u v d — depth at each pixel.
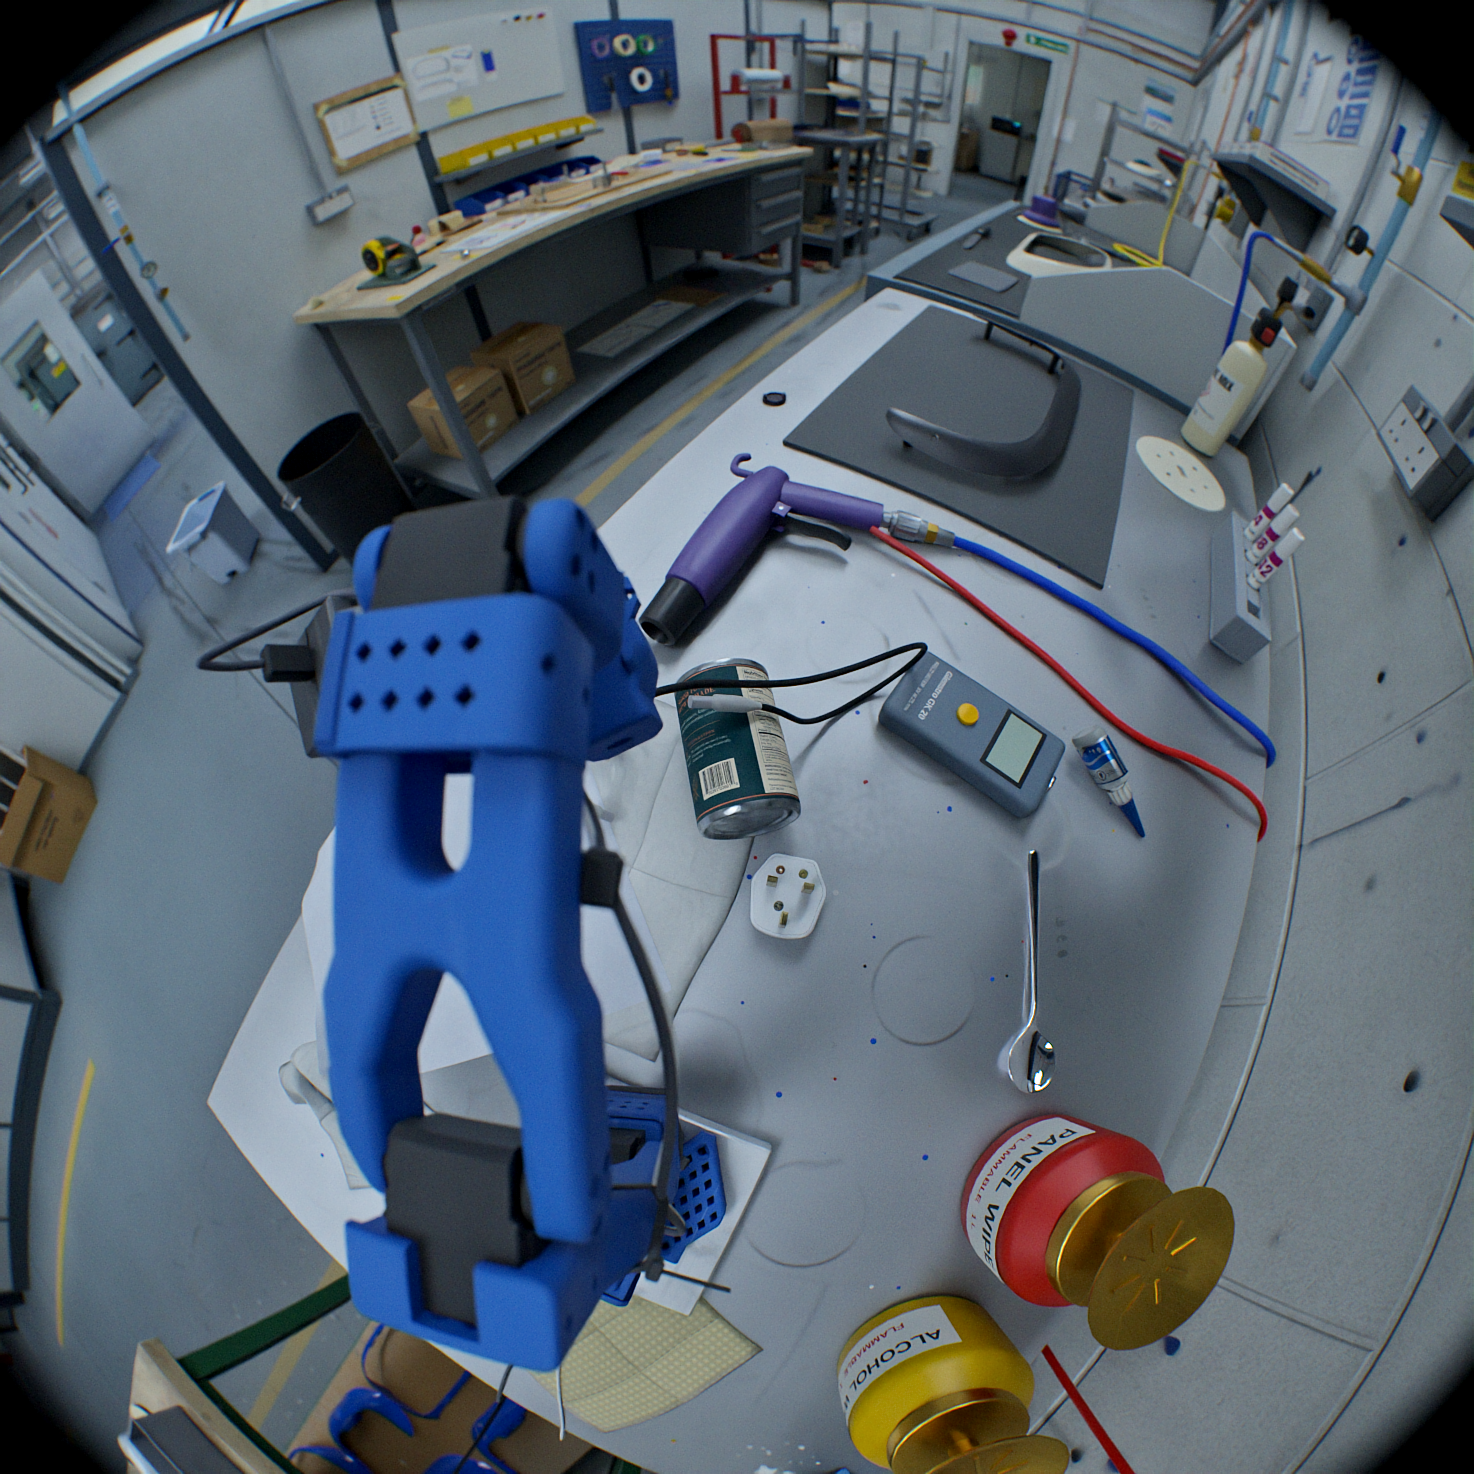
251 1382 0.553
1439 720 0.197
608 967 0.343
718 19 1.078
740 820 0.344
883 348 0.610
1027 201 3.415
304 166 0.664
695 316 1.944
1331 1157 0.154
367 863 0.093
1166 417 0.588
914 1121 0.299
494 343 1.512
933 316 0.661
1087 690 0.410
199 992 1.129
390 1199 0.079
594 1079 0.095
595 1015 0.100
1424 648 0.224
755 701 0.332
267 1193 0.907
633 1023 0.330
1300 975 0.277
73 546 1.552
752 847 0.372
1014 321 0.690
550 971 0.091
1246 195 0.525
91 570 1.641
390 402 1.559
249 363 0.999
